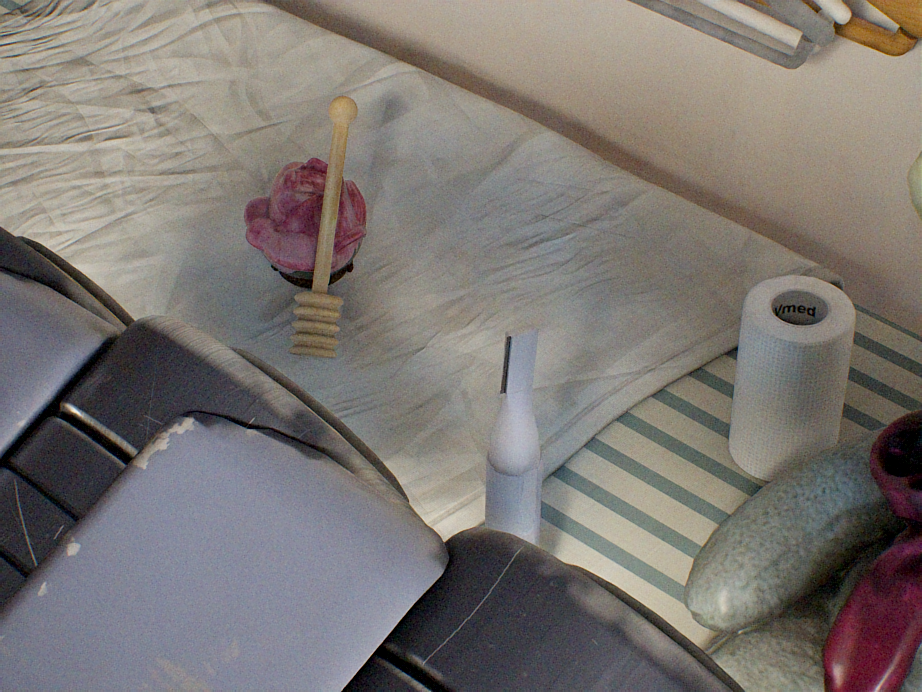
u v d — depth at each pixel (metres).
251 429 0.239
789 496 0.769
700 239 1.007
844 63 1.165
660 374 0.934
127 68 1.122
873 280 1.226
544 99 1.339
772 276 0.983
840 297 0.861
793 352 0.842
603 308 0.970
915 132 1.155
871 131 1.175
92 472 0.242
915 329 1.222
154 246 1.004
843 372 0.859
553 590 0.214
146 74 1.118
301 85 1.110
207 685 0.221
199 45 1.138
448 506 0.869
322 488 0.231
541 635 0.212
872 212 1.202
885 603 0.716
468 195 1.036
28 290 0.275
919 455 0.728
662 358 0.942
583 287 0.983
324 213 0.912
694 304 0.972
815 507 0.764
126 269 0.990
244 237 1.010
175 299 0.973
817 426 0.867
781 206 1.246
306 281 0.948
